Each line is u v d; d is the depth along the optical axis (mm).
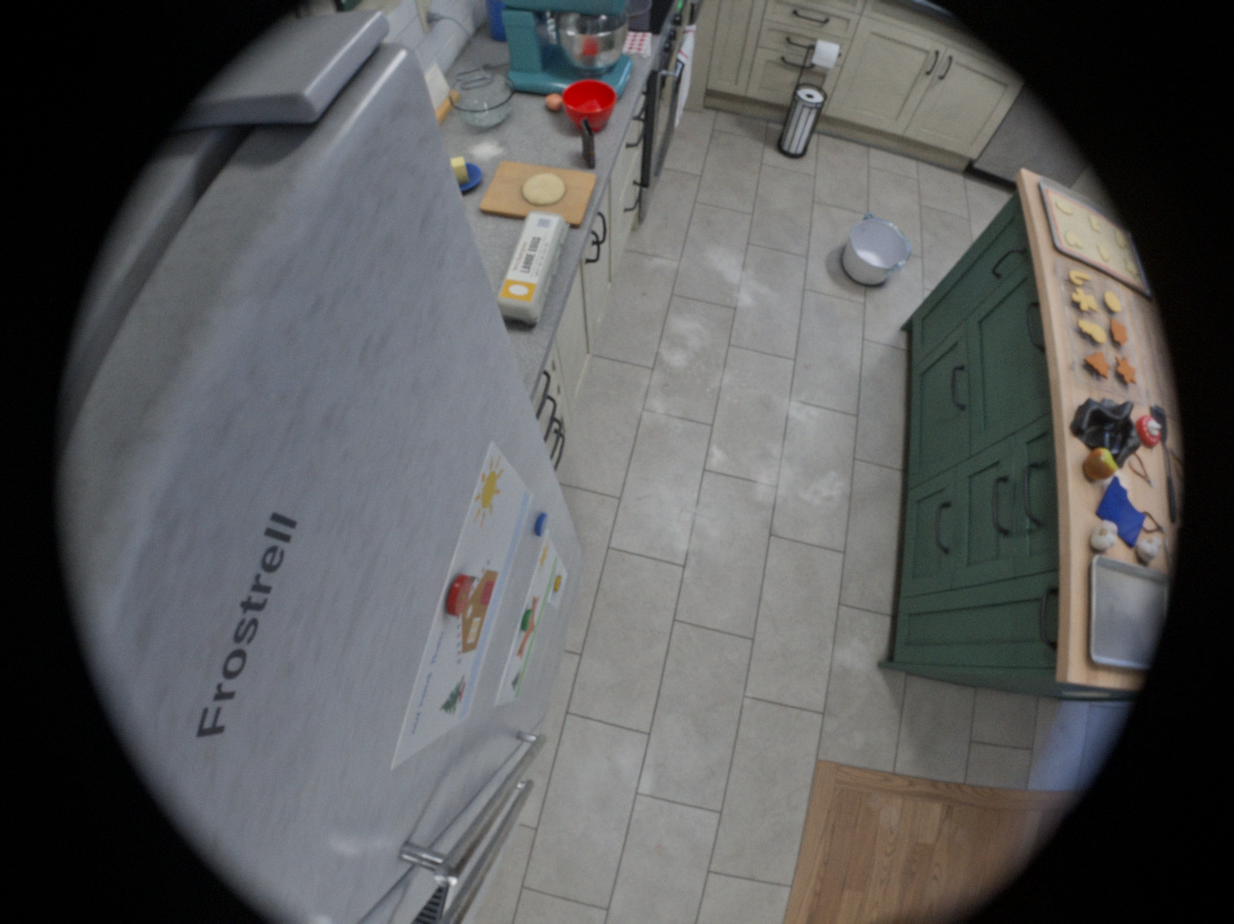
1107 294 1173
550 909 1493
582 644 1770
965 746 1658
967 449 1513
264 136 171
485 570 505
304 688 230
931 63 2025
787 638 1784
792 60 2248
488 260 1182
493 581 546
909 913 1470
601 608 1810
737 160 2536
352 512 245
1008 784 1607
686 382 2106
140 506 129
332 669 254
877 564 1871
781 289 2266
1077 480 1024
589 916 1488
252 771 196
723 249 2335
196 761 160
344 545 244
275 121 165
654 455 2000
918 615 1589
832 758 1653
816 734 1679
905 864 1531
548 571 916
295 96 155
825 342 2179
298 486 199
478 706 610
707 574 1854
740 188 2468
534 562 763
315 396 197
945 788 1612
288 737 222
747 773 1639
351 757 293
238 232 154
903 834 1566
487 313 357
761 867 1541
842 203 2455
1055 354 1138
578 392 1852
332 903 288
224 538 163
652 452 2004
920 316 2025
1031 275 1315
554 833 1573
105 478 126
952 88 2108
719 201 2435
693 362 2137
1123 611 927
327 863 278
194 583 152
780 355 2154
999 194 2539
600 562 1863
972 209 2484
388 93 188
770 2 2005
